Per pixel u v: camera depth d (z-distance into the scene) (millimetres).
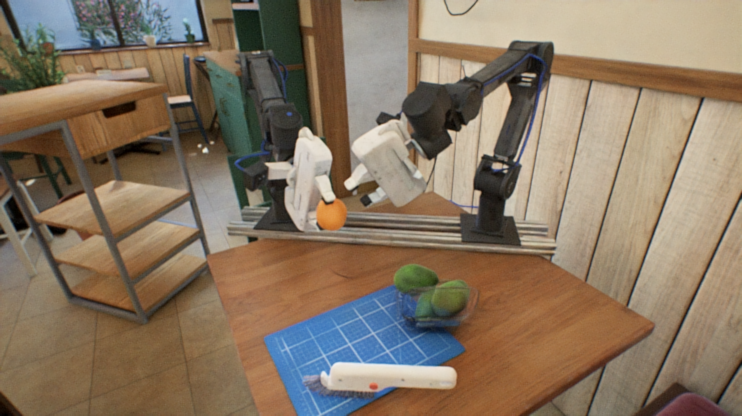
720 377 902
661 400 930
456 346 702
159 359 1639
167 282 1988
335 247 999
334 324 758
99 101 1483
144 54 4027
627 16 876
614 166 990
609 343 702
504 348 699
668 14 809
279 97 866
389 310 788
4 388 1534
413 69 1598
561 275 875
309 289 856
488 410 595
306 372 662
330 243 1016
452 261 932
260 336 740
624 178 976
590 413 1267
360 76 2606
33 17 7518
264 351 708
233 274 911
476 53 1271
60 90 1677
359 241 1005
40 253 2375
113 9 3822
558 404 1385
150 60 4072
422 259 942
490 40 1230
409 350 697
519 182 1277
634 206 972
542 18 1057
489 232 963
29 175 3496
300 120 727
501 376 648
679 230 897
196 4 4129
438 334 728
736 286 828
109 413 1427
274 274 907
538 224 1018
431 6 1425
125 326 1813
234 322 774
